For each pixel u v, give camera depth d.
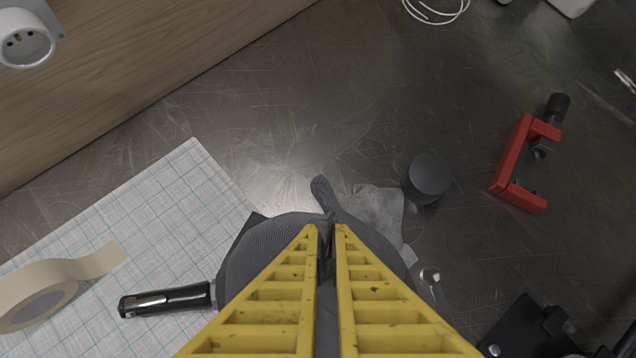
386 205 0.567
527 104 0.710
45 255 0.553
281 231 0.198
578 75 0.742
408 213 0.621
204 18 0.580
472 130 0.682
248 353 0.086
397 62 0.717
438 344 0.085
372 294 0.104
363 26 0.738
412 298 0.098
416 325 0.087
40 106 0.501
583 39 0.773
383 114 0.678
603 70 0.751
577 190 0.660
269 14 0.677
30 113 0.498
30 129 0.517
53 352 0.514
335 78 0.694
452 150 0.666
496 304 0.585
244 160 0.628
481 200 0.639
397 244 0.580
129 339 0.527
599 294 0.604
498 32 0.761
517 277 0.602
